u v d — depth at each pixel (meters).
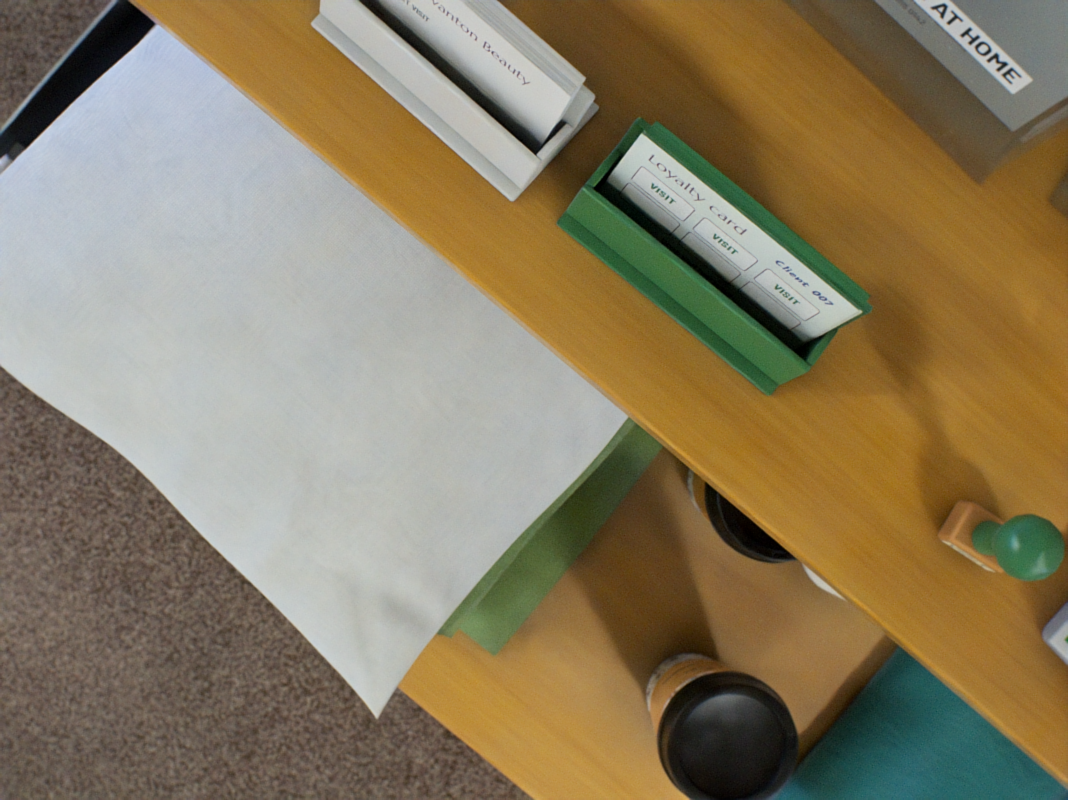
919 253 0.441
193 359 0.679
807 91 0.443
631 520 0.936
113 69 0.701
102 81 0.699
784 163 0.442
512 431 0.704
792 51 0.443
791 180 0.442
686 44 0.444
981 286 0.440
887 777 0.895
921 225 0.441
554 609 0.934
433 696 0.932
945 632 0.436
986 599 0.437
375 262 0.671
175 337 0.677
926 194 0.442
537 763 0.930
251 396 0.683
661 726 0.793
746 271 0.409
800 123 0.443
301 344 0.675
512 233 0.441
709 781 0.782
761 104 0.443
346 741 1.455
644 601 0.934
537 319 0.440
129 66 0.693
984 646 0.436
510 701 0.931
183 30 0.444
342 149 0.442
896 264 0.441
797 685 0.931
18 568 1.462
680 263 0.412
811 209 0.441
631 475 0.918
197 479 0.703
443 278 0.678
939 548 0.437
